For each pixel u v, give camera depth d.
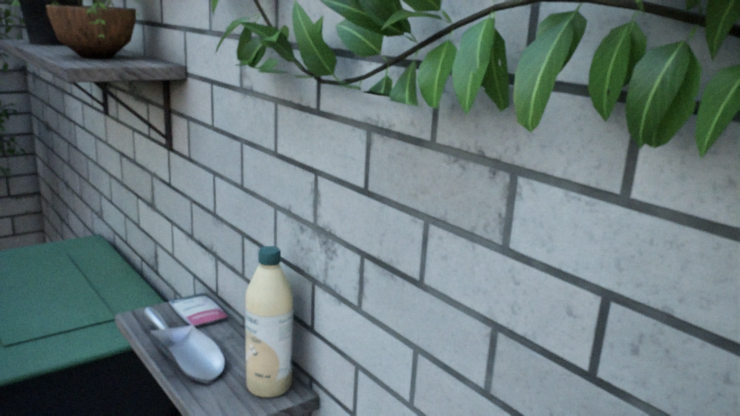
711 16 0.369
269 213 0.955
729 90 0.371
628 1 0.430
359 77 0.681
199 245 1.202
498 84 0.535
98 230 1.808
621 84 0.427
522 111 0.458
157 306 1.147
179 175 1.231
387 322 0.755
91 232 1.879
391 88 0.620
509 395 0.613
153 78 1.091
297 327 0.938
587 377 0.537
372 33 0.634
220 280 1.146
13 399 1.089
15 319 1.241
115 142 1.543
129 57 1.213
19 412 1.103
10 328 1.207
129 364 1.203
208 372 0.949
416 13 0.532
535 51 0.457
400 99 0.576
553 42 0.451
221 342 1.039
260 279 0.857
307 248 0.880
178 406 0.897
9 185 2.391
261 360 0.879
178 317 1.112
